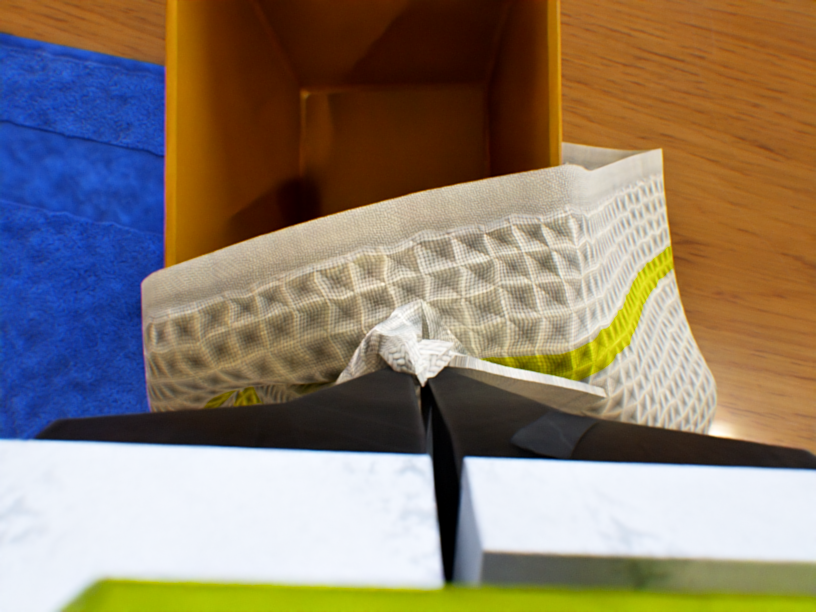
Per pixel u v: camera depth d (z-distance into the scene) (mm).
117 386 270
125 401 269
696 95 264
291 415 60
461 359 105
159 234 271
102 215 272
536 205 127
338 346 127
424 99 266
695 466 52
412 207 127
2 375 273
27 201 274
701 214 263
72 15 280
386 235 127
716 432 260
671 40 265
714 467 52
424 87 266
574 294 130
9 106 276
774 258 260
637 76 266
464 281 125
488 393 79
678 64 265
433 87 266
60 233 273
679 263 263
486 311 125
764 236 261
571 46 268
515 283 125
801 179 261
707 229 262
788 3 263
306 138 269
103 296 271
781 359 259
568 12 268
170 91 136
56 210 274
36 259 273
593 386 135
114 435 52
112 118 273
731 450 55
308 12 203
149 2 278
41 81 276
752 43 264
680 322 224
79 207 273
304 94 269
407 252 126
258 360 130
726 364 260
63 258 273
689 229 263
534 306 126
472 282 125
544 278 126
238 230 181
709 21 265
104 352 271
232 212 175
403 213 127
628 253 203
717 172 263
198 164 150
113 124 273
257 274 127
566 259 128
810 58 262
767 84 263
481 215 126
